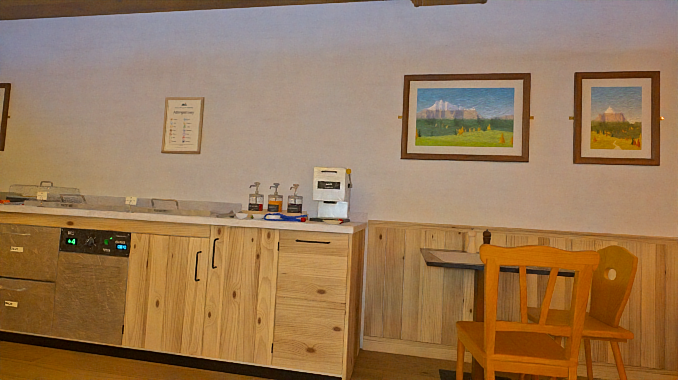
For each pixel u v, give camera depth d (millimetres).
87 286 2147
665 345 2180
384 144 2573
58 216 2214
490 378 1360
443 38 2549
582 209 2322
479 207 2433
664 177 2252
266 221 1935
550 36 2424
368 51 2639
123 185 2924
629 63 2329
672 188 2241
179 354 2039
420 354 2417
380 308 2489
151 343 2050
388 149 2566
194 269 2033
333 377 1937
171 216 2036
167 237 2076
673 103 2270
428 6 2583
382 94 2600
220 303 1993
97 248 2151
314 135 2669
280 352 1916
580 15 2400
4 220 2283
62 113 3074
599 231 2296
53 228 2215
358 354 2402
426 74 2531
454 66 2523
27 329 2200
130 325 2080
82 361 2094
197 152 2810
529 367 1358
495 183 2425
